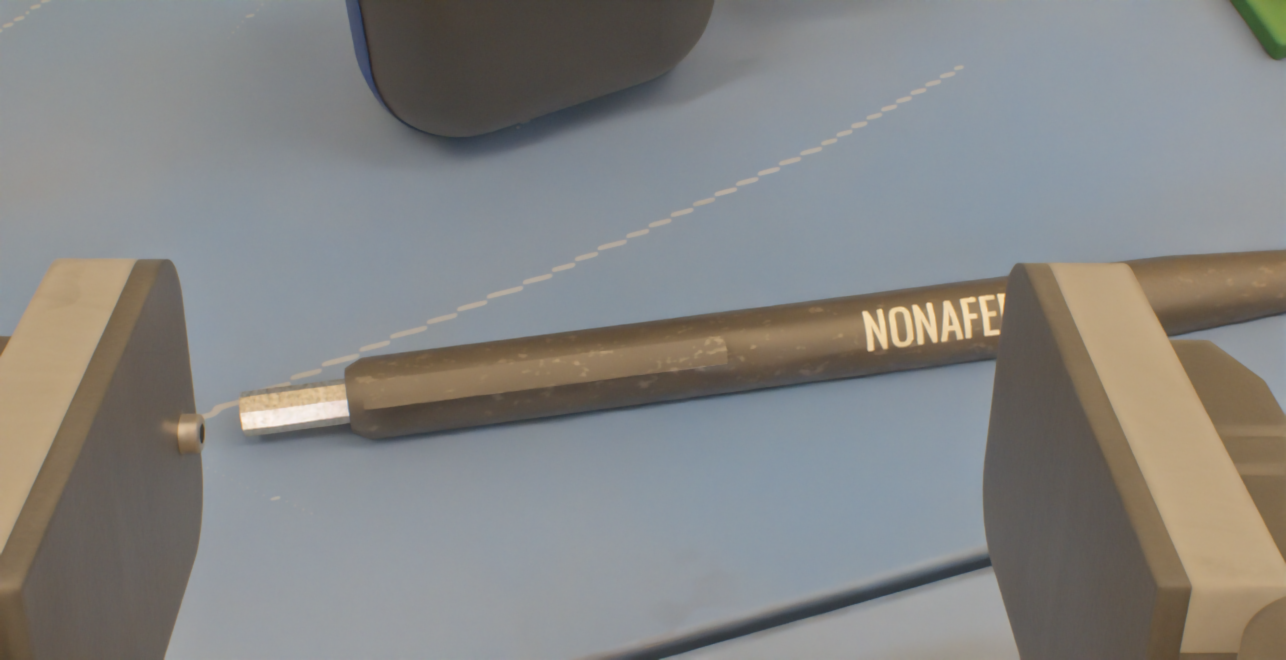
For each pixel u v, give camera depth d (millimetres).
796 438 224
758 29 260
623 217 242
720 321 223
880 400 227
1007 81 254
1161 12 261
